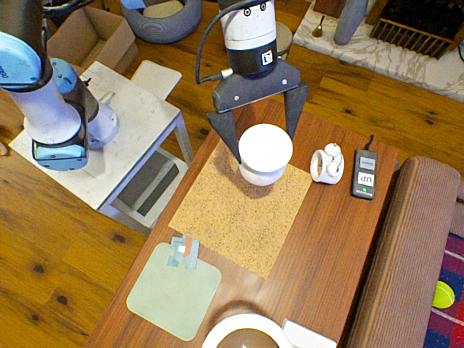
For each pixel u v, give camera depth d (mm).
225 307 620
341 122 1485
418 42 1528
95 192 677
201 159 747
